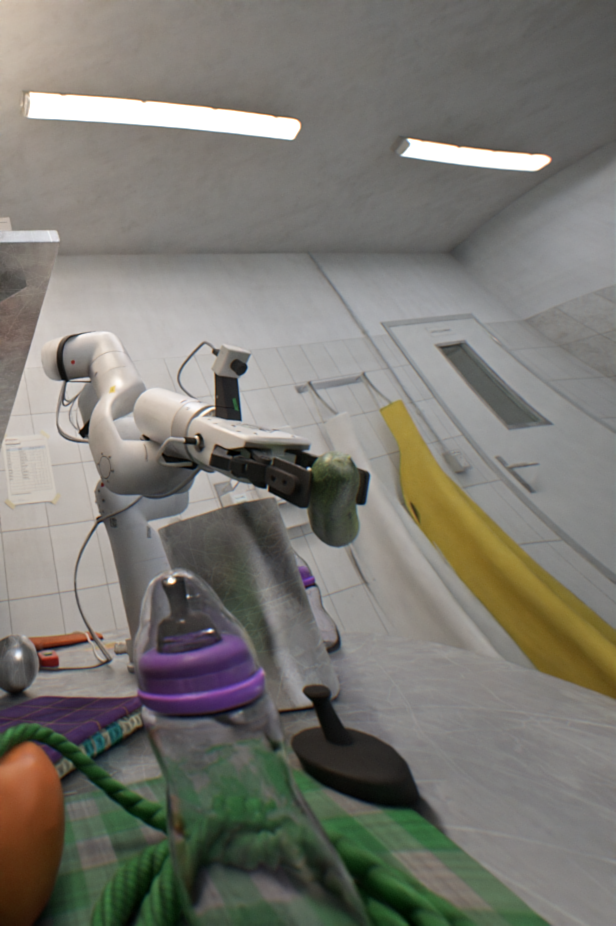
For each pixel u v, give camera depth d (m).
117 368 0.686
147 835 0.194
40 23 1.577
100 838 0.197
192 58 1.737
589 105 2.101
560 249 2.545
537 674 0.315
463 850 0.181
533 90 1.969
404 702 0.282
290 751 0.242
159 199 2.383
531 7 1.615
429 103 1.980
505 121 2.123
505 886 0.171
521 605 1.392
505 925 0.161
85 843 0.195
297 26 1.632
